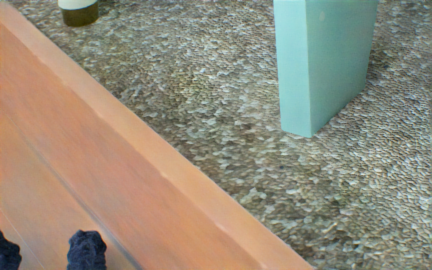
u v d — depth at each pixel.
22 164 0.375
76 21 0.554
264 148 0.427
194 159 0.425
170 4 0.569
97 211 0.339
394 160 0.409
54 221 0.340
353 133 0.431
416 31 0.510
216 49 0.513
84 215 0.342
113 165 0.325
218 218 0.275
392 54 0.490
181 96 0.474
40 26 0.562
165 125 0.452
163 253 0.301
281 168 0.413
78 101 0.345
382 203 0.385
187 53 0.513
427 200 0.383
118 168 0.322
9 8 0.420
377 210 0.381
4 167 0.374
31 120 0.386
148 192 0.306
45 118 0.373
